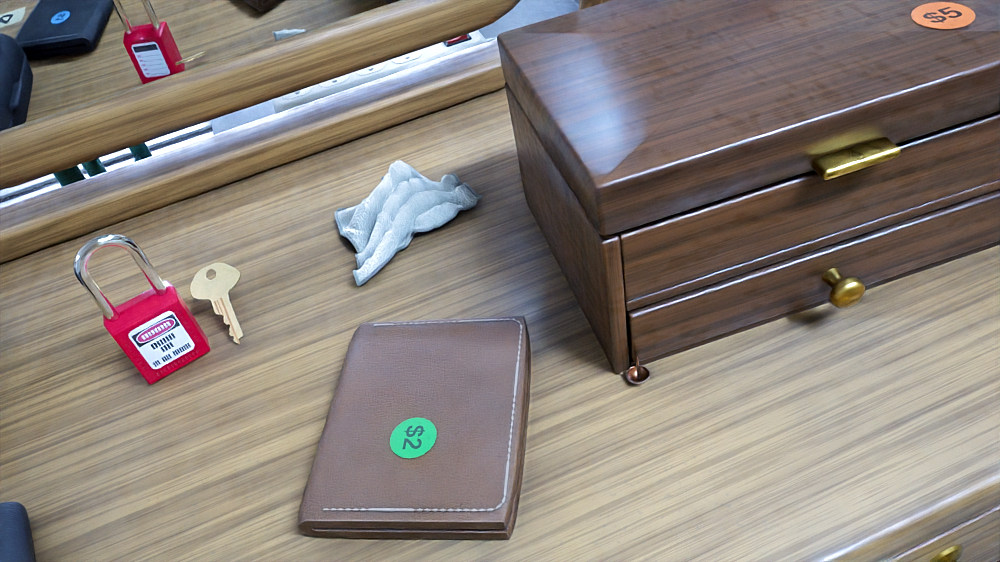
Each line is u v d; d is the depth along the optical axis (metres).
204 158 0.529
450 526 0.306
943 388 0.327
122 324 0.384
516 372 0.350
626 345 0.350
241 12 0.463
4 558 0.325
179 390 0.404
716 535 0.298
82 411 0.405
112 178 0.532
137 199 0.521
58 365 0.434
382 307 0.423
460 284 0.426
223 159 0.527
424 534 0.313
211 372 0.409
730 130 0.298
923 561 0.350
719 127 0.301
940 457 0.305
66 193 0.528
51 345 0.448
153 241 0.506
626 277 0.322
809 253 0.345
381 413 0.347
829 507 0.298
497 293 0.416
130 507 0.355
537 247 0.437
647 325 0.342
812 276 0.351
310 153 0.546
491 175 0.495
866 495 0.299
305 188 0.521
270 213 0.507
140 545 0.339
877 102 0.297
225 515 0.343
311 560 0.320
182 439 0.379
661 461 0.325
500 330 0.371
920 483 0.299
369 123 0.548
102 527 0.349
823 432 0.322
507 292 0.415
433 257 0.446
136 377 0.416
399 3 0.491
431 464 0.323
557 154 0.335
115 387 0.414
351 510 0.314
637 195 0.294
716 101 0.314
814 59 0.324
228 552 0.329
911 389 0.329
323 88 0.788
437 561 0.310
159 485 0.361
